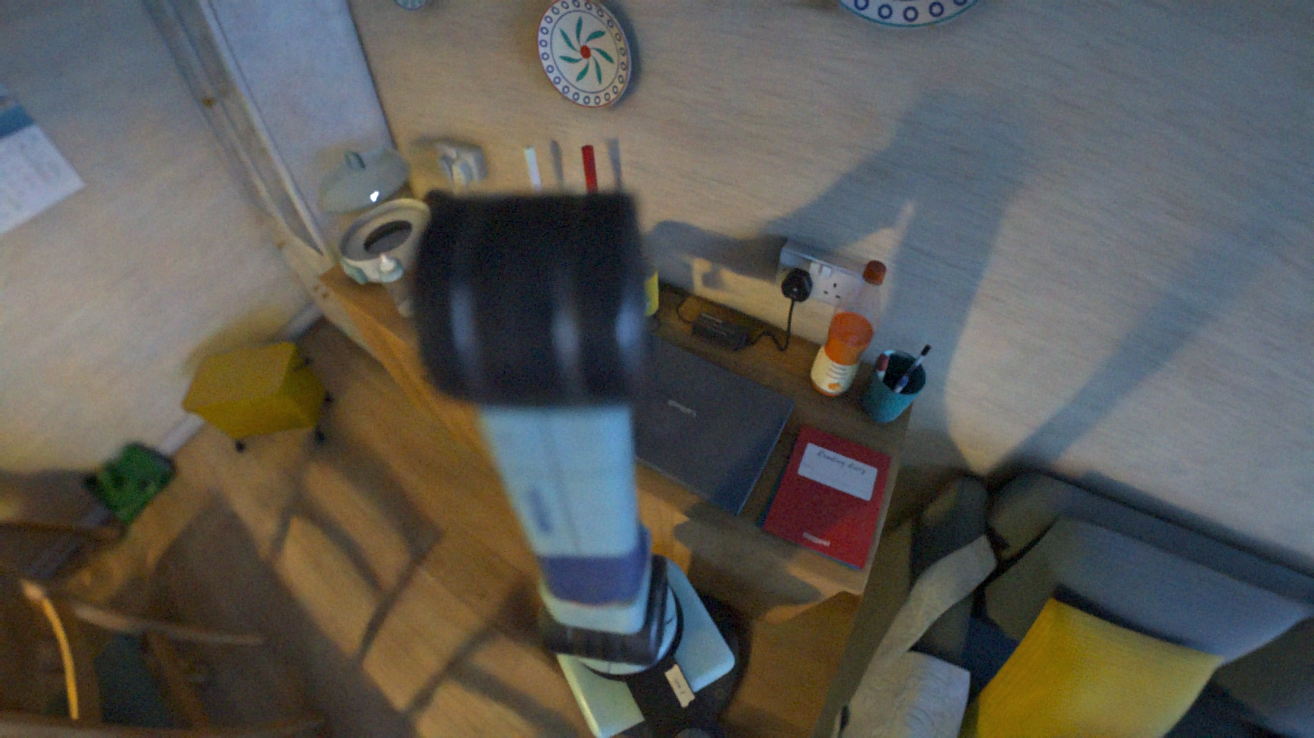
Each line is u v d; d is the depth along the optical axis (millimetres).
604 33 663
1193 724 551
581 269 165
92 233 980
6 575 416
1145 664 469
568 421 204
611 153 846
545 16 674
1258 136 313
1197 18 294
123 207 1053
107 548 1073
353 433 1562
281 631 1028
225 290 1500
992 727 566
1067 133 446
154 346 1264
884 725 583
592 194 187
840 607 1196
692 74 661
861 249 718
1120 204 453
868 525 633
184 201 1248
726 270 901
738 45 597
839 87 568
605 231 171
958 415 832
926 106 525
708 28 599
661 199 862
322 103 957
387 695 961
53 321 919
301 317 1881
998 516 799
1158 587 510
